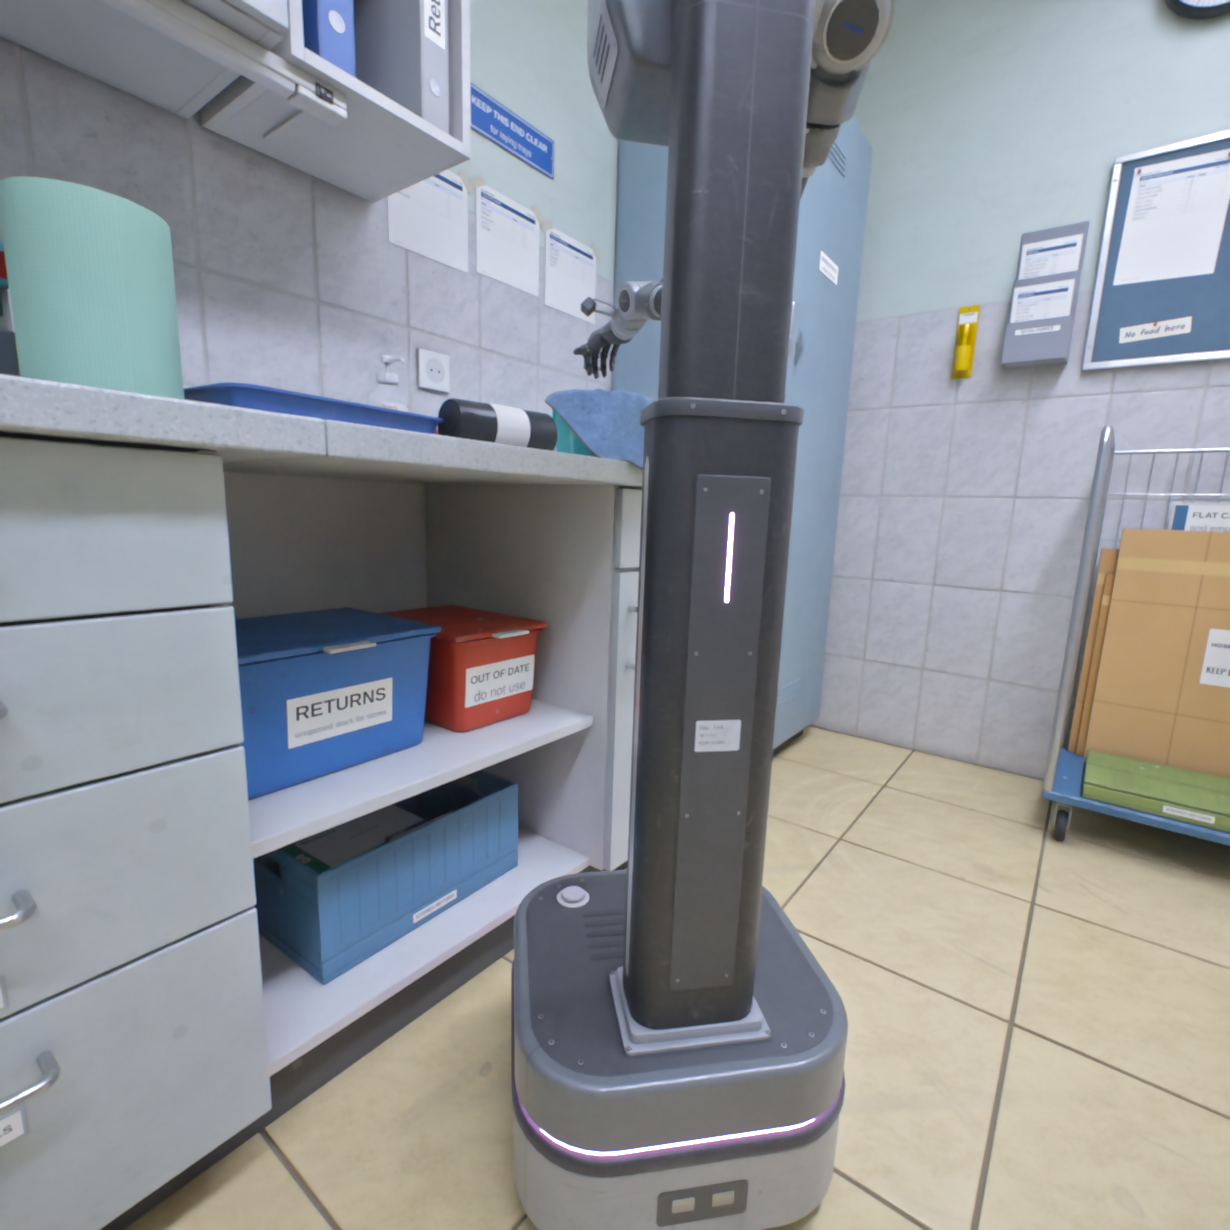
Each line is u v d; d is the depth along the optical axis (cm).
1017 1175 79.7
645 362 187.0
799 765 208.8
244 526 115.6
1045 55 181.6
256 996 70.8
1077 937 126.3
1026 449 195.6
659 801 63.7
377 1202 74.1
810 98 74.9
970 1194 77.3
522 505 127.1
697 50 53.4
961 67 193.8
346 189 122.8
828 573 222.6
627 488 113.3
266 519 118.5
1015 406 196.0
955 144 197.1
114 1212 62.2
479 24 142.6
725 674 61.8
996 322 196.3
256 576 118.5
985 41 189.5
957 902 136.6
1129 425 180.3
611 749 121.2
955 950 121.2
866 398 221.7
